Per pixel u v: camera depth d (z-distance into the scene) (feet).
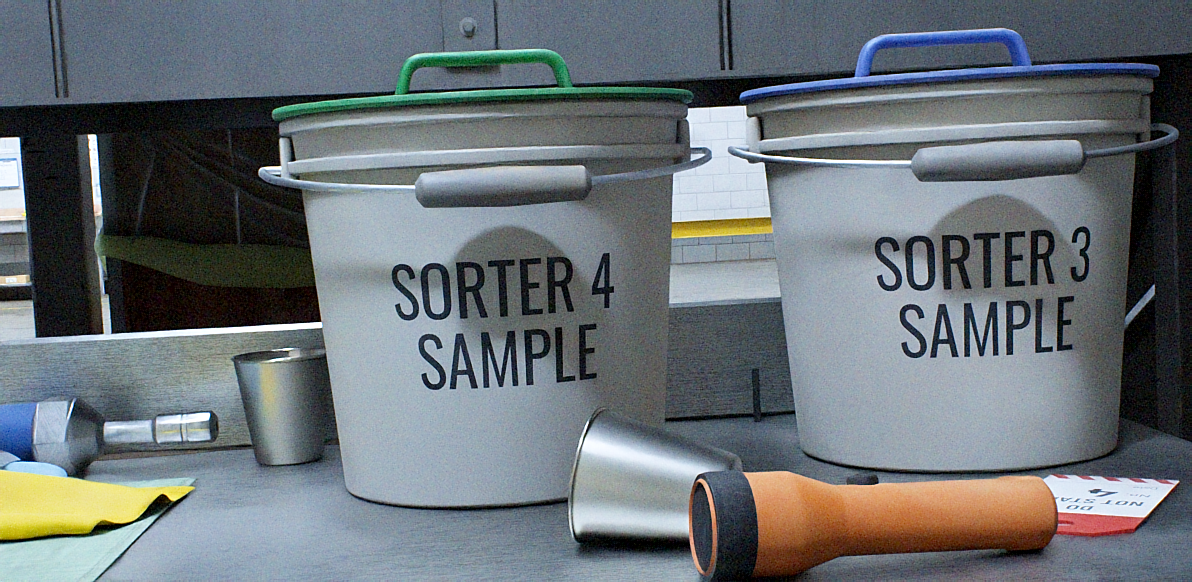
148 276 13.668
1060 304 3.060
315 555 2.676
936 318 3.047
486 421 2.949
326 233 3.047
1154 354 15.251
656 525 2.554
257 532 2.885
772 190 3.321
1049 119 2.991
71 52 6.529
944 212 3.011
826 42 6.776
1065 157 2.894
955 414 3.070
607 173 2.966
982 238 3.009
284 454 3.567
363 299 2.995
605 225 2.977
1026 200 3.006
